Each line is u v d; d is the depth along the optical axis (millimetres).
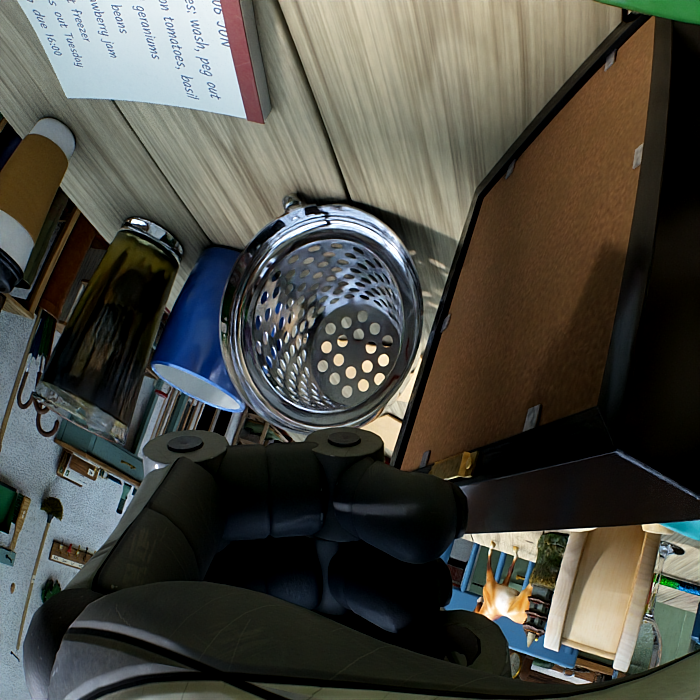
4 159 1676
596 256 147
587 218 160
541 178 211
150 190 399
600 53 184
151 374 3326
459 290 267
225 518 105
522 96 229
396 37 220
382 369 456
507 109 240
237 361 364
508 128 250
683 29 136
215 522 98
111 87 275
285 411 363
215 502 100
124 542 75
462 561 3422
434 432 229
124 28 225
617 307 124
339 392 458
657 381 113
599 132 171
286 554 120
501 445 158
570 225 170
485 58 217
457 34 209
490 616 1177
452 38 212
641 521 143
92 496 3237
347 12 213
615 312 130
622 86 164
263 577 118
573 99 206
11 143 1687
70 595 64
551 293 168
